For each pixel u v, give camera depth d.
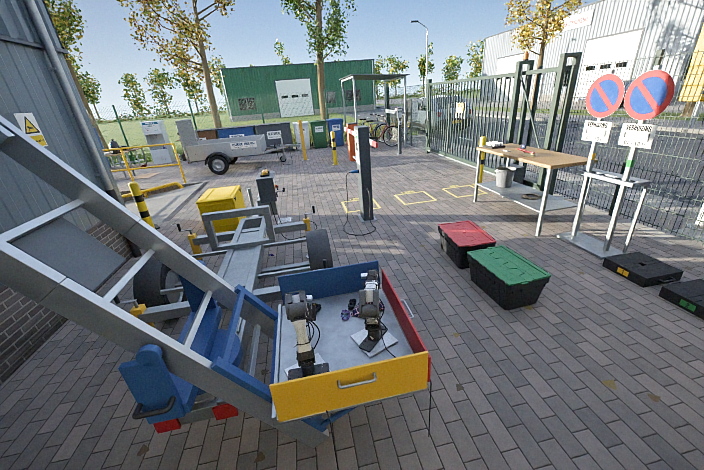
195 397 1.329
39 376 2.273
